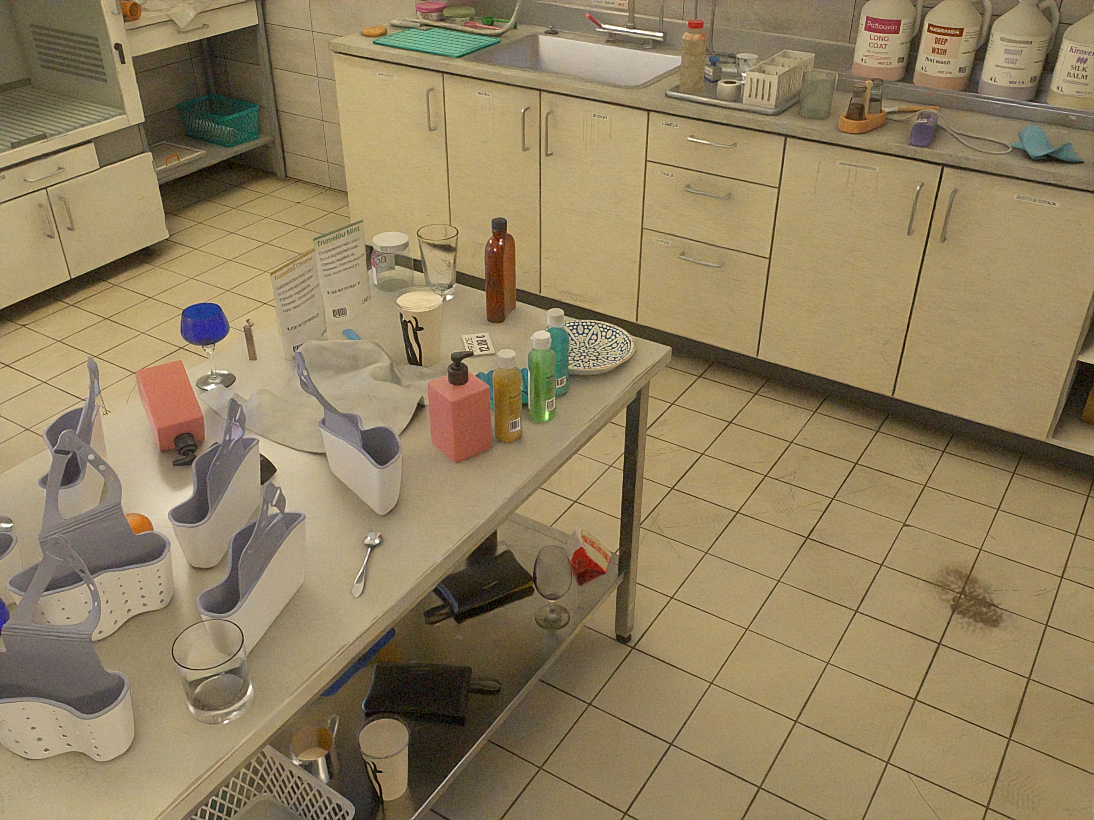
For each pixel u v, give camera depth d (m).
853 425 3.285
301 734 1.900
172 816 1.191
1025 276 2.825
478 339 2.095
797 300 3.236
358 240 2.148
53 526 1.355
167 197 4.894
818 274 3.156
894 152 2.842
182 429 1.737
